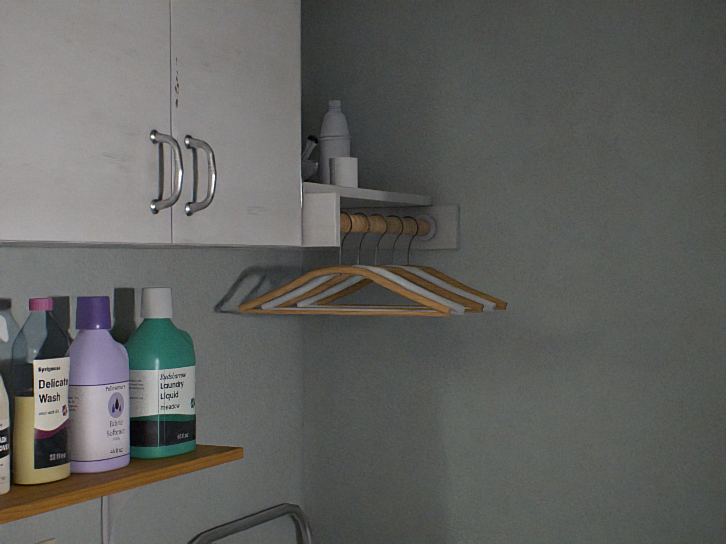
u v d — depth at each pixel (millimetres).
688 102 2377
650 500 2416
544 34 2500
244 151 1930
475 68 2565
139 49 1687
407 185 2634
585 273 2468
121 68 1651
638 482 2426
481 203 2562
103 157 1616
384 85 2655
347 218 2239
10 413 1910
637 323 2424
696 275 2374
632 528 2432
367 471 2682
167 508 2282
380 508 2669
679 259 2388
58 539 2009
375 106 2665
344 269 2234
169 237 1749
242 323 2518
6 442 1714
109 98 1628
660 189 2402
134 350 2018
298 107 2086
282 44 2038
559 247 2491
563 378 2490
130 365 2016
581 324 2473
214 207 1853
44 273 1980
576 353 2478
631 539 2433
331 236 2078
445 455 2602
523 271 2524
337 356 2711
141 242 1691
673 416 2395
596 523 2463
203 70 1828
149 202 1707
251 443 2549
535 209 2512
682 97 2382
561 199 2488
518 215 2528
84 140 1582
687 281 2381
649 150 2411
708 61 2360
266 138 1991
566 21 2480
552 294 2498
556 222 2493
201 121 1823
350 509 2701
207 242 1836
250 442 2545
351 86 2690
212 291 2419
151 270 2239
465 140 2576
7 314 1904
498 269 2548
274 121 2014
